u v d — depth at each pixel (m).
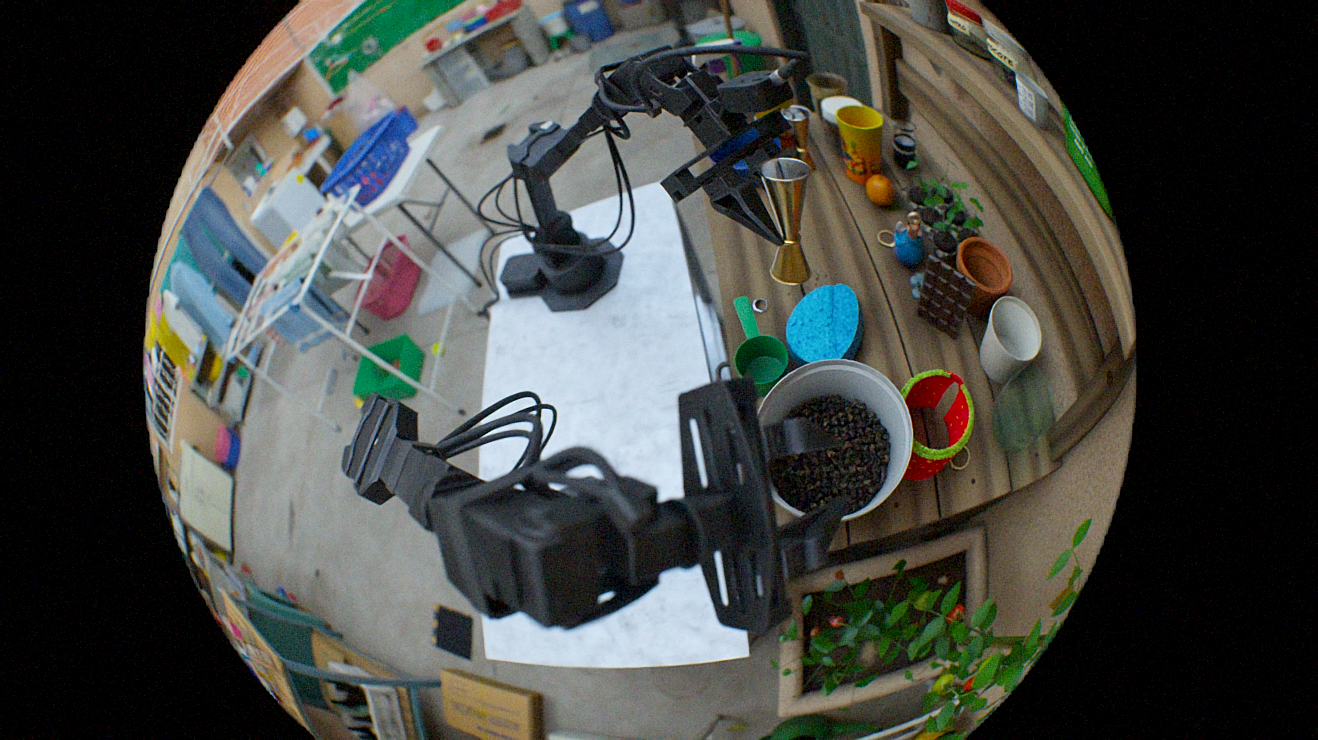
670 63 0.354
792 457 0.452
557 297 1.002
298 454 2.195
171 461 1.648
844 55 1.131
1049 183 0.153
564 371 0.909
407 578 1.512
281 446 2.340
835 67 1.297
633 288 0.950
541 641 0.654
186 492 1.656
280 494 2.118
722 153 0.770
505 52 3.851
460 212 2.639
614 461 0.780
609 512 0.183
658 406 0.802
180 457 1.781
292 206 3.406
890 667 0.601
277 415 2.553
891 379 0.492
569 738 0.940
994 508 0.602
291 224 3.433
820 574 0.731
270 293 1.323
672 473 0.735
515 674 1.196
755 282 0.626
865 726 0.668
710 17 2.290
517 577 0.170
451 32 3.523
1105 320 0.214
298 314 1.267
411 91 4.155
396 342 2.011
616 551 0.202
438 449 0.328
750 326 0.543
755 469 0.220
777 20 1.446
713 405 0.244
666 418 0.786
